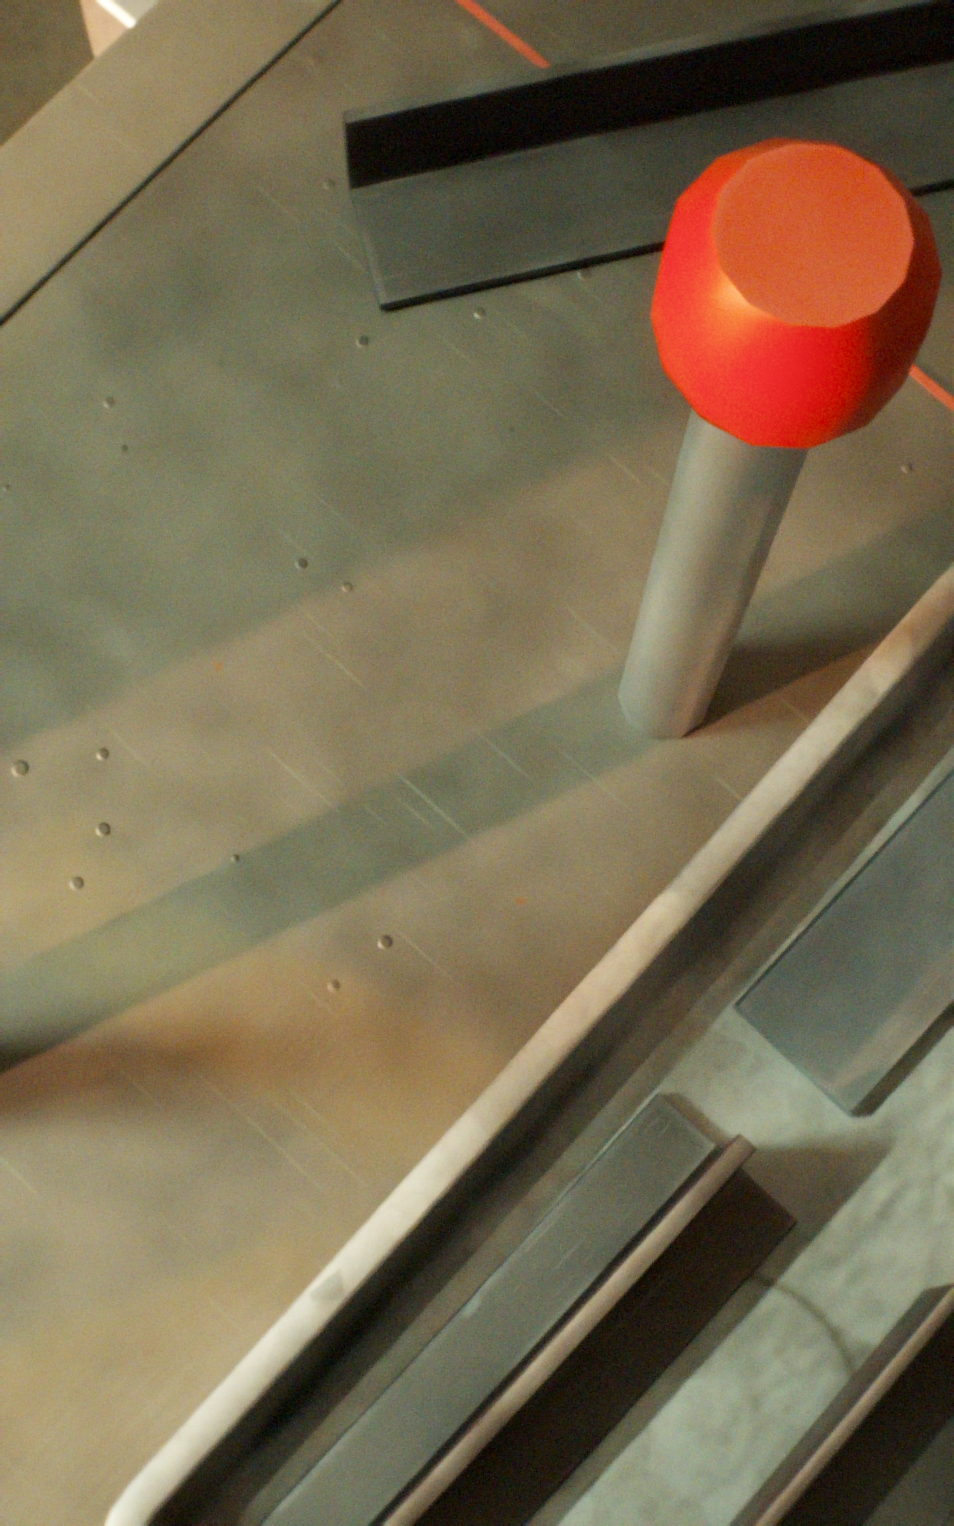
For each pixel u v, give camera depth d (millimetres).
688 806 491
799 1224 469
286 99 526
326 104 526
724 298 298
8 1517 458
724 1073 476
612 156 519
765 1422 461
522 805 491
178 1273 469
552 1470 454
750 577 402
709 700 478
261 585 501
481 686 496
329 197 521
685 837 489
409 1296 464
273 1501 457
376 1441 455
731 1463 459
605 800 491
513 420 509
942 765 490
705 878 457
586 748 493
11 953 483
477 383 511
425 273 512
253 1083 478
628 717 491
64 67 1498
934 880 479
